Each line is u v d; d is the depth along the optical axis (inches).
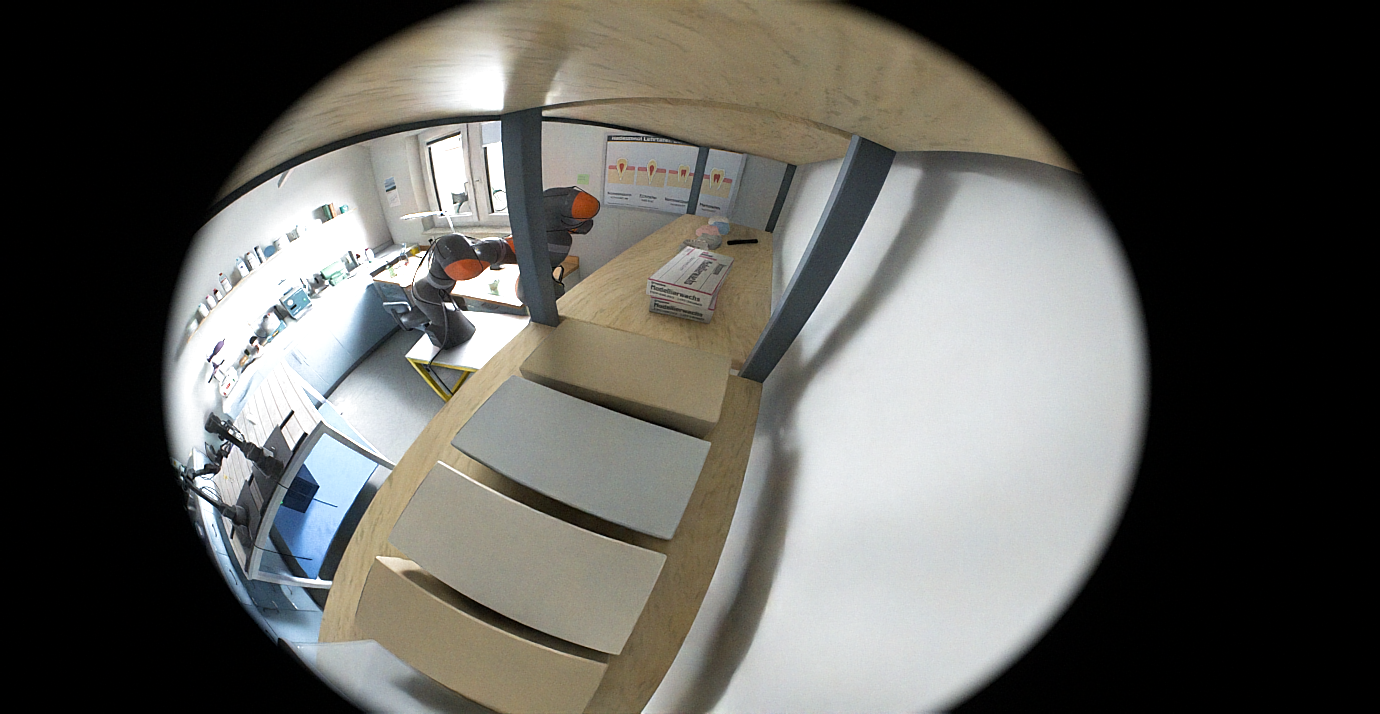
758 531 8.77
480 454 7.16
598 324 15.33
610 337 11.09
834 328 9.69
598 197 52.43
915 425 4.08
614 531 8.21
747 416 11.99
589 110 6.31
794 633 3.49
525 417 8.22
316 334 50.55
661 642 5.47
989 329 2.58
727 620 6.29
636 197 50.43
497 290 59.15
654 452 7.93
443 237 27.69
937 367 3.87
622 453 7.80
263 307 31.39
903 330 5.29
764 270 23.27
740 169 39.07
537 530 5.97
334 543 32.51
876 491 4.38
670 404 9.15
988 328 2.61
